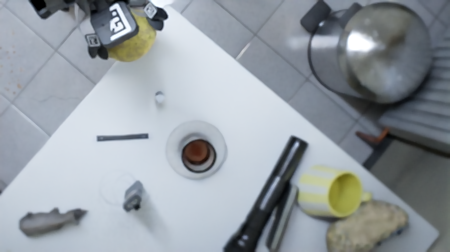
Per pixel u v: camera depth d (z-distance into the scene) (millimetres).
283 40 2041
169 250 1275
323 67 1873
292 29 2043
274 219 1265
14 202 1281
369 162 1973
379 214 1169
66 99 2030
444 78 1631
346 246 1166
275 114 1292
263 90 1296
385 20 1663
